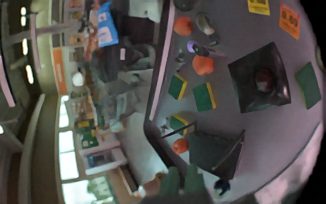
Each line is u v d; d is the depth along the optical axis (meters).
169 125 0.529
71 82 9.661
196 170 0.095
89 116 3.863
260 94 0.154
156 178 2.201
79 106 6.013
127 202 3.272
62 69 8.753
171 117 0.474
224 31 0.222
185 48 0.367
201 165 0.316
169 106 0.510
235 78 0.219
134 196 3.496
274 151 0.120
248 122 0.205
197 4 0.257
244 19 0.155
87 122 3.261
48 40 7.177
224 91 0.269
